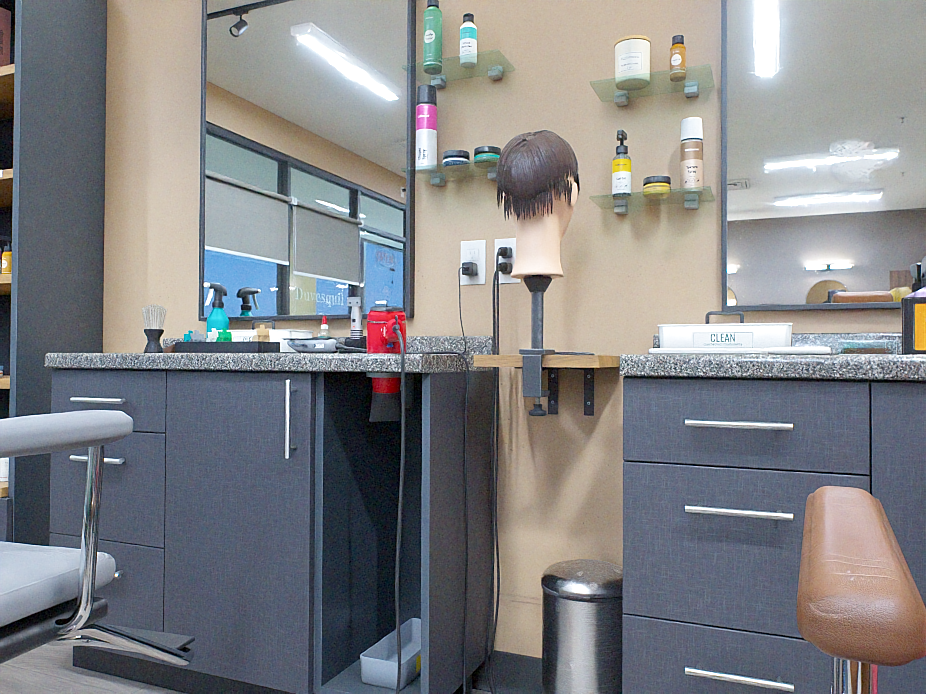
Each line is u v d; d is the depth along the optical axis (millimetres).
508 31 1859
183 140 2280
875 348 1362
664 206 1699
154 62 2333
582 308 1771
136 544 1801
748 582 1242
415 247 1953
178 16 2297
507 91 1857
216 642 1689
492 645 1713
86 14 2344
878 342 1503
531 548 1811
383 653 1711
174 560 1743
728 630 1253
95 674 1925
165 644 1478
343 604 1684
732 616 1251
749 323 1622
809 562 468
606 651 1506
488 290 1868
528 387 1490
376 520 1825
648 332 1708
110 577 1135
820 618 393
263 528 1642
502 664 1832
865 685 426
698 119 1596
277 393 1633
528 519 1816
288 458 1619
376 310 1585
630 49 1631
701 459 1275
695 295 1668
